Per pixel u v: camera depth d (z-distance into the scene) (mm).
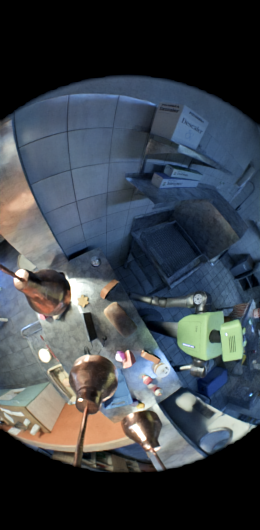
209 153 483
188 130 189
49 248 603
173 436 171
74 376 242
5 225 294
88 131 221
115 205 747
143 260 2094
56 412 607
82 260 875
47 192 398
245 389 862
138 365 670
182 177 532
